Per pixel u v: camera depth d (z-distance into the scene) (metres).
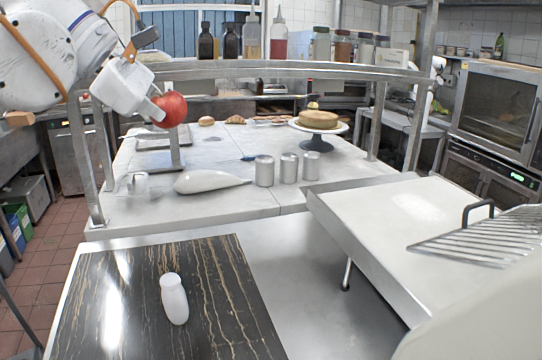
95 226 0.742
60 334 0.420
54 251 1.886
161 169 1.089
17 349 1.113
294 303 0.547
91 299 0.508
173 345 0.440
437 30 2.760
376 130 1.225
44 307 1.406
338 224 0.582
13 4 0.279
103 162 0.906
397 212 0.614
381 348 0.445
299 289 0.583
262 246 0.714
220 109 2.836
